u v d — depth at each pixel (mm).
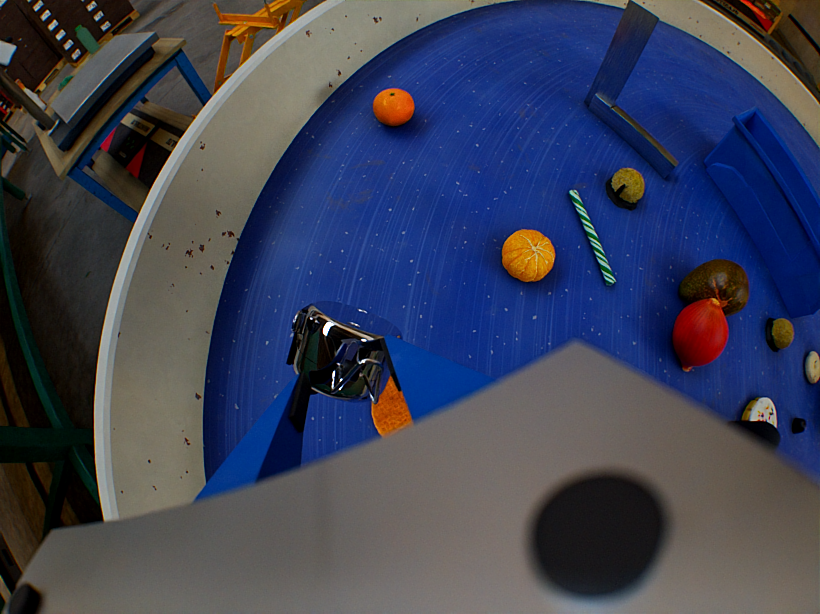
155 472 251
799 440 253
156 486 246
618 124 391
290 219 386
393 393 321
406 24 470
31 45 1786
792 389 279
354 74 457
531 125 411
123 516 196
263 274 368
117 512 192
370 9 405
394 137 412
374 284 358
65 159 589
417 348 98
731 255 345
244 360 342
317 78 414
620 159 392
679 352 292
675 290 337
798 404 270
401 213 379
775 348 296
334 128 423
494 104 424
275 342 346
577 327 333
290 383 114
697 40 523
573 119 413
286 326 350
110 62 590
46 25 1348
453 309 346
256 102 349
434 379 74
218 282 362
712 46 520
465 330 339
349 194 390
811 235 227
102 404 215
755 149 271
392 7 428
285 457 77
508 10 512
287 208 391
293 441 87
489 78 441
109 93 617
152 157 1165
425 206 380
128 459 225
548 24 495
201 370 336
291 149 418
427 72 450
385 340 119
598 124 411
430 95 433
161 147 1176
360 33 424
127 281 249
